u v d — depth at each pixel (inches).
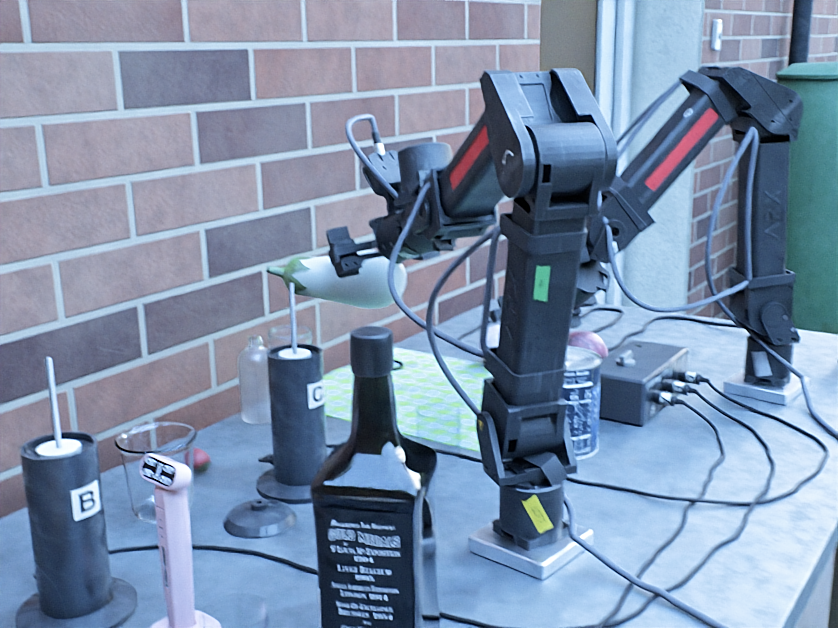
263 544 38.28
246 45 51.35
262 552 37.33
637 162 49.47
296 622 33.06
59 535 31.92
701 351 61.08
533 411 35.42
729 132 123.90
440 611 33.24
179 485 29.36
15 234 41.56
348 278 49.16
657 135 49.65
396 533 28.24
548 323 34.01
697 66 111.41
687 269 117.58
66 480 31.54
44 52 41.58
